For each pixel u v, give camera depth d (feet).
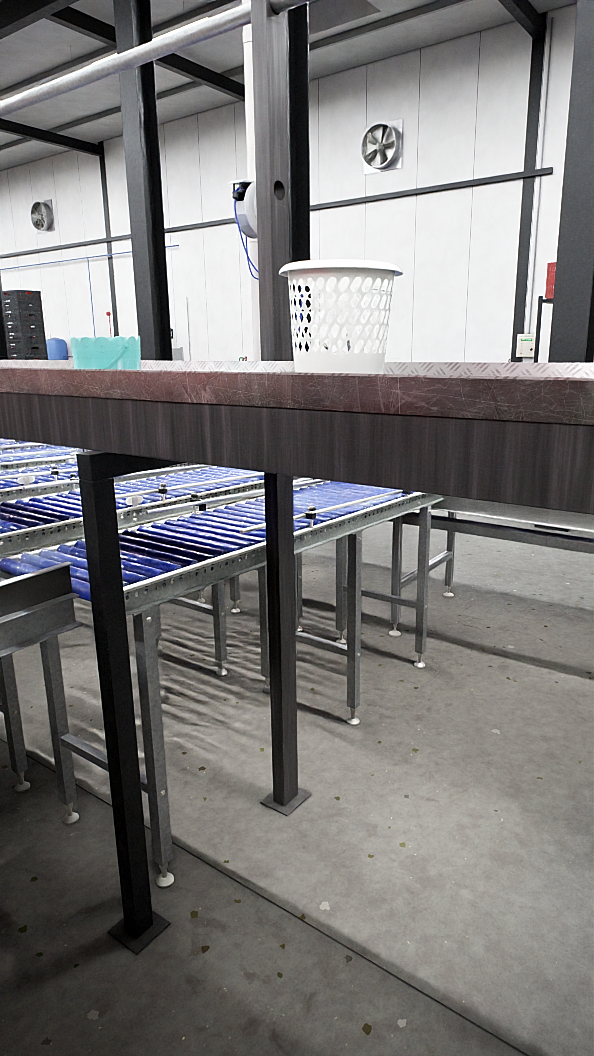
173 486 10.057
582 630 12.017
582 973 5.510
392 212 37.196
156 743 6.054
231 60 35.529
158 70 36.694
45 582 4.957
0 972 5.588
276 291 6.117
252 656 11.186
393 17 30.912
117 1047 4.978
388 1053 4.910
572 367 4.626
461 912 6.115
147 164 25.094
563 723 9.109
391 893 6.336
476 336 35.940
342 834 7.106
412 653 11.217
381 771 8.141
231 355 46.363
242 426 4.009
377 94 36.229
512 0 27.718
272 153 5.806
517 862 6.692
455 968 5.569
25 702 9.832
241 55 34.931
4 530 7.308
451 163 34.720
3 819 7.400
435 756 8.421
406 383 3.301
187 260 46.829
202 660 11.068
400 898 6.278
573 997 5.310
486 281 34.989
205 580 6.359
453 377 3.153
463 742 8.707
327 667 10.771
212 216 44.681
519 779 7.958
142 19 23.996
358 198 37.983
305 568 15.529
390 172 36.759
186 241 46.501
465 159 34.263
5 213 57.898
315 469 3.758
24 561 6.335
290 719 7.358
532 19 29.670
